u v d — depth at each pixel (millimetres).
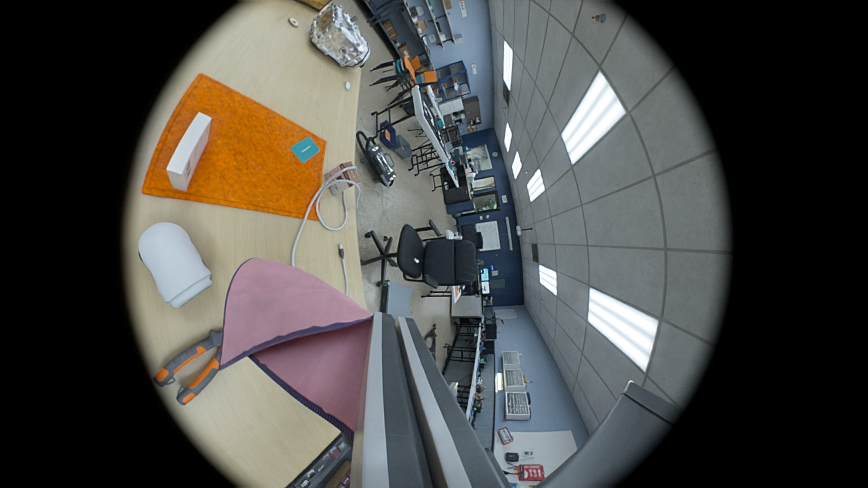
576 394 1447
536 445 1031
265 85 184
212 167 130
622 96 519
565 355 2112
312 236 344
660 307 516
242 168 183
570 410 1323
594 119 948
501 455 1057
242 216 192
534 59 1378
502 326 4728
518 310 5605
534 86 1782
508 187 6180
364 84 1595
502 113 4212
